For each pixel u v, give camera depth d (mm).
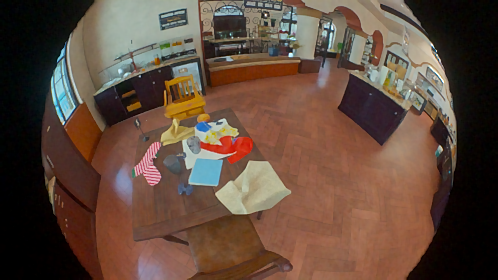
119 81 1885
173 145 967
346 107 2589
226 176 803
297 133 2191
